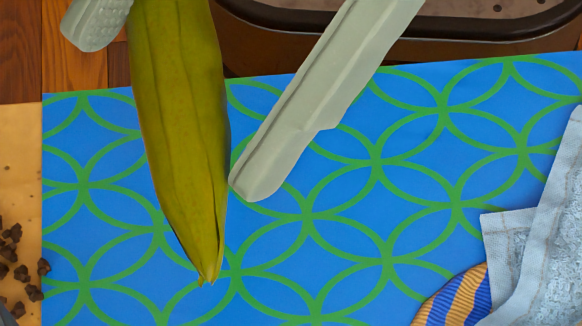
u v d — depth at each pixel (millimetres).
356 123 518
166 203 407
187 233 400
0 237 504
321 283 491
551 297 468
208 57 431
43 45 1445
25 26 1456
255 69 1274
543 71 525
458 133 515
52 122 522
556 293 468
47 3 1467
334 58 383
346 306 487
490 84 523
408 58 1206
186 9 437
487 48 1174
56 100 526
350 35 379
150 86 421
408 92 523
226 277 493
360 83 399
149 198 507
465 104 520
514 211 496
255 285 491
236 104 523
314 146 514
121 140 518
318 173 510
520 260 484
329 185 507
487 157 510
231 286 491
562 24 1155
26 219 507
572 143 506
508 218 494
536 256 474
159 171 410
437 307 482
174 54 426
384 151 513
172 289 492
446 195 504
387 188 506
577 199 492
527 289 468
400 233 498
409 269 492
